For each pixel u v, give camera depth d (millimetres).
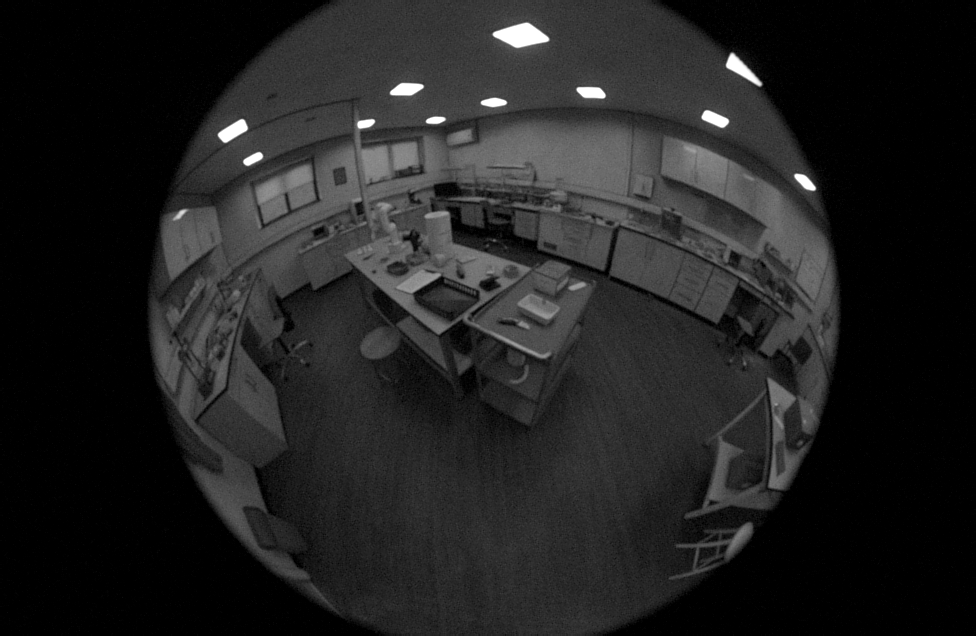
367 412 1455
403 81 1248
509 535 776
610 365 1802
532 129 3014
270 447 820
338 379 1687
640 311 2418
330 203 3027
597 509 841
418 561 571
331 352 1961
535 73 1305
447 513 895
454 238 4599
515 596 373
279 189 2157
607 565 459
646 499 790
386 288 1457
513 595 381
